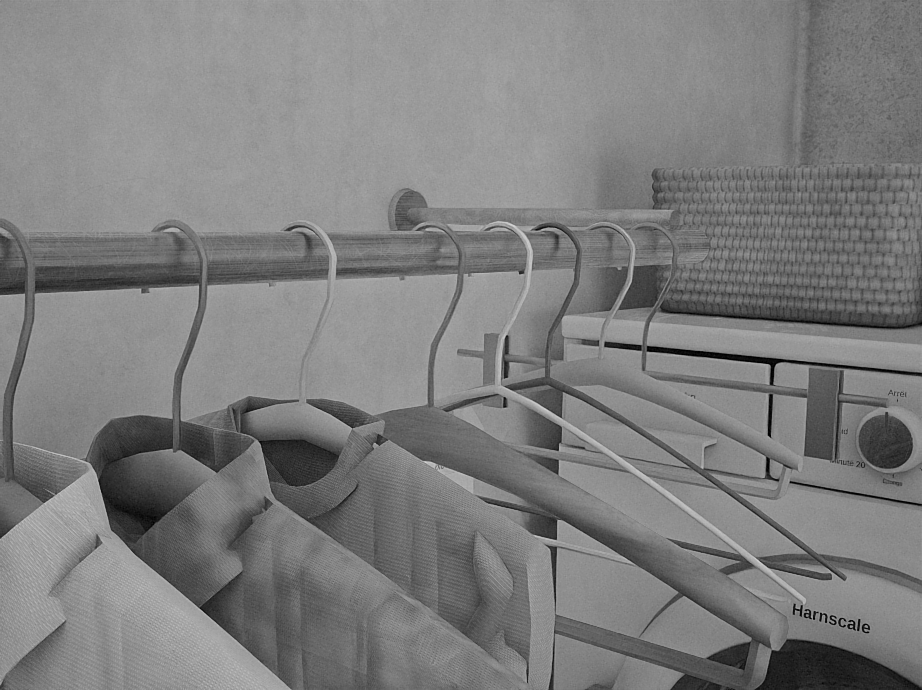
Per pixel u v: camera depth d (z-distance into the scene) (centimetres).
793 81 154.5
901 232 96.8
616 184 124.5
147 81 79.6
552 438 119.7
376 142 96.7
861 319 99.7
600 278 123.8
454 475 108.0
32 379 75.0
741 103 144.1
